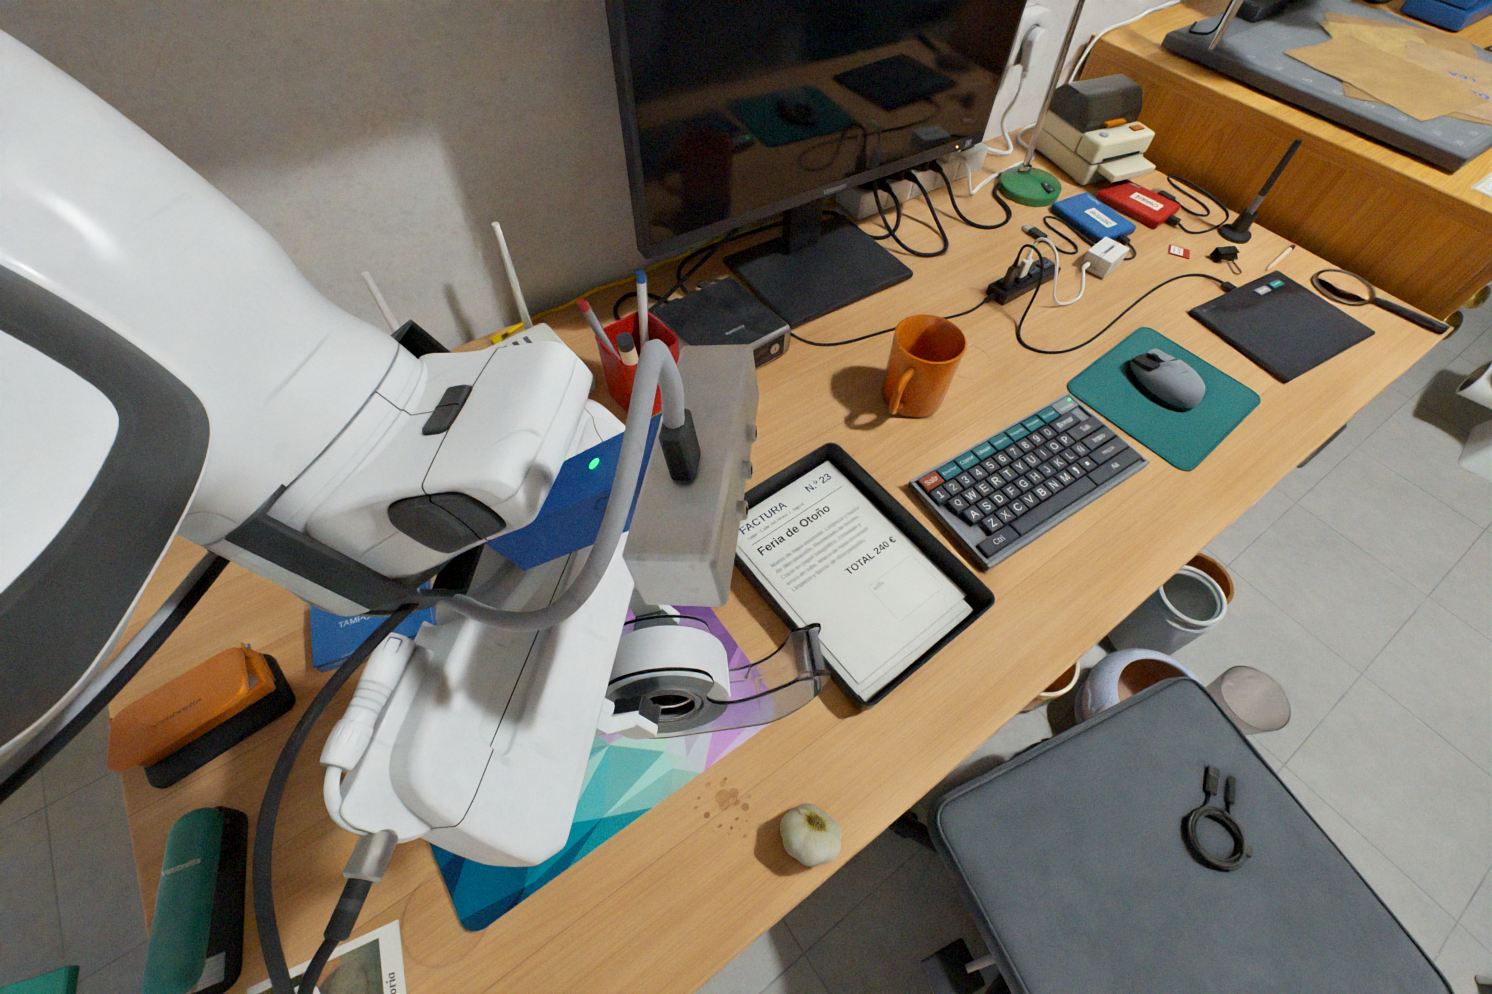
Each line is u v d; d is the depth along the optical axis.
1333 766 1.294
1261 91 1.027
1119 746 0.855
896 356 0.723
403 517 0.182
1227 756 0.855
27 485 0.122
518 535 0.224
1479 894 1.175
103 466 0.131
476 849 0.221
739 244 0.959
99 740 1.232
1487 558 1.592
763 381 0.802
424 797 0.199
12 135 0.138
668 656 0.314
